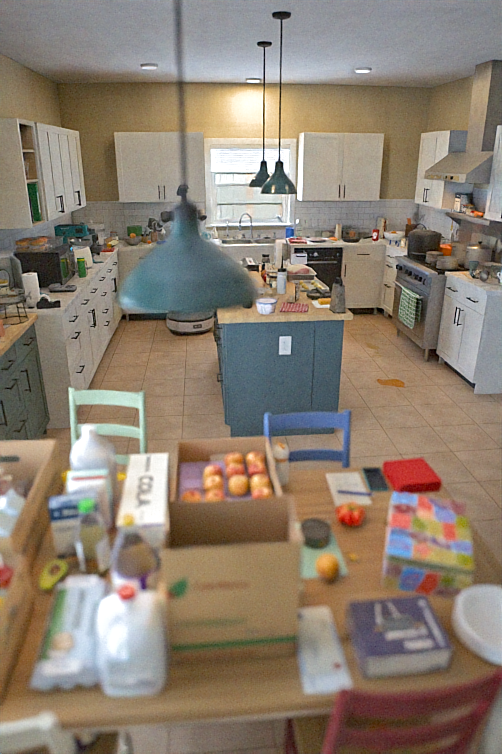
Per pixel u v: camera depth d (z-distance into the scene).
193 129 6.297
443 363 5.211
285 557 1.143
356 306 6.718
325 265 6.479
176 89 6.109
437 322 5.057
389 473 1.968
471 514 2.993
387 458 3.564
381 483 1.944
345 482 1.965
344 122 6.428
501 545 2.745
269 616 1.210
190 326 5.944
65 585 1.387
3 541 1.376
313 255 6.412
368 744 1.075
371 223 6.943
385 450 3.662
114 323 5.866
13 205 3.912
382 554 1.606
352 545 1.644
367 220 6.920
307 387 3.720
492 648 1.218
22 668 1.230
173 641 1.212
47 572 1.480
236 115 6.282
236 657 1.253
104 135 6.223
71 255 4.525
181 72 1.070
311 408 3.792
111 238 6.331
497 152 4.428
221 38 3.851
